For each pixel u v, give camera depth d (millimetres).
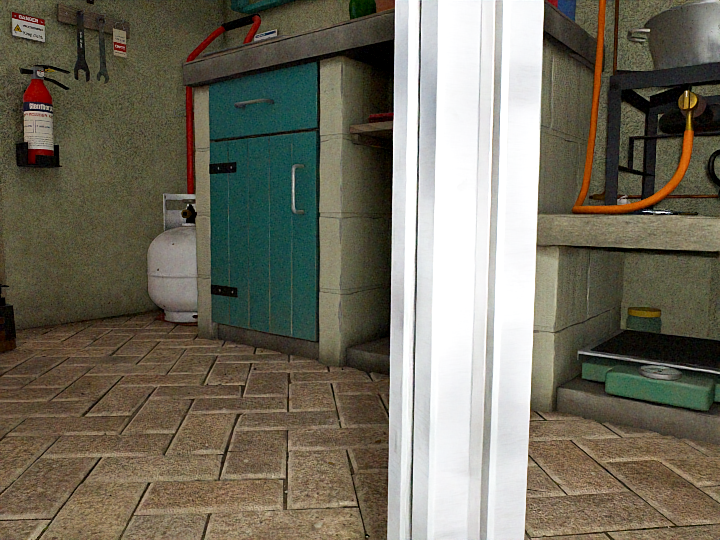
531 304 207
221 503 799
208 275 1852
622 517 768
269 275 1667
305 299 1584
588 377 1227
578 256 1251
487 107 203
